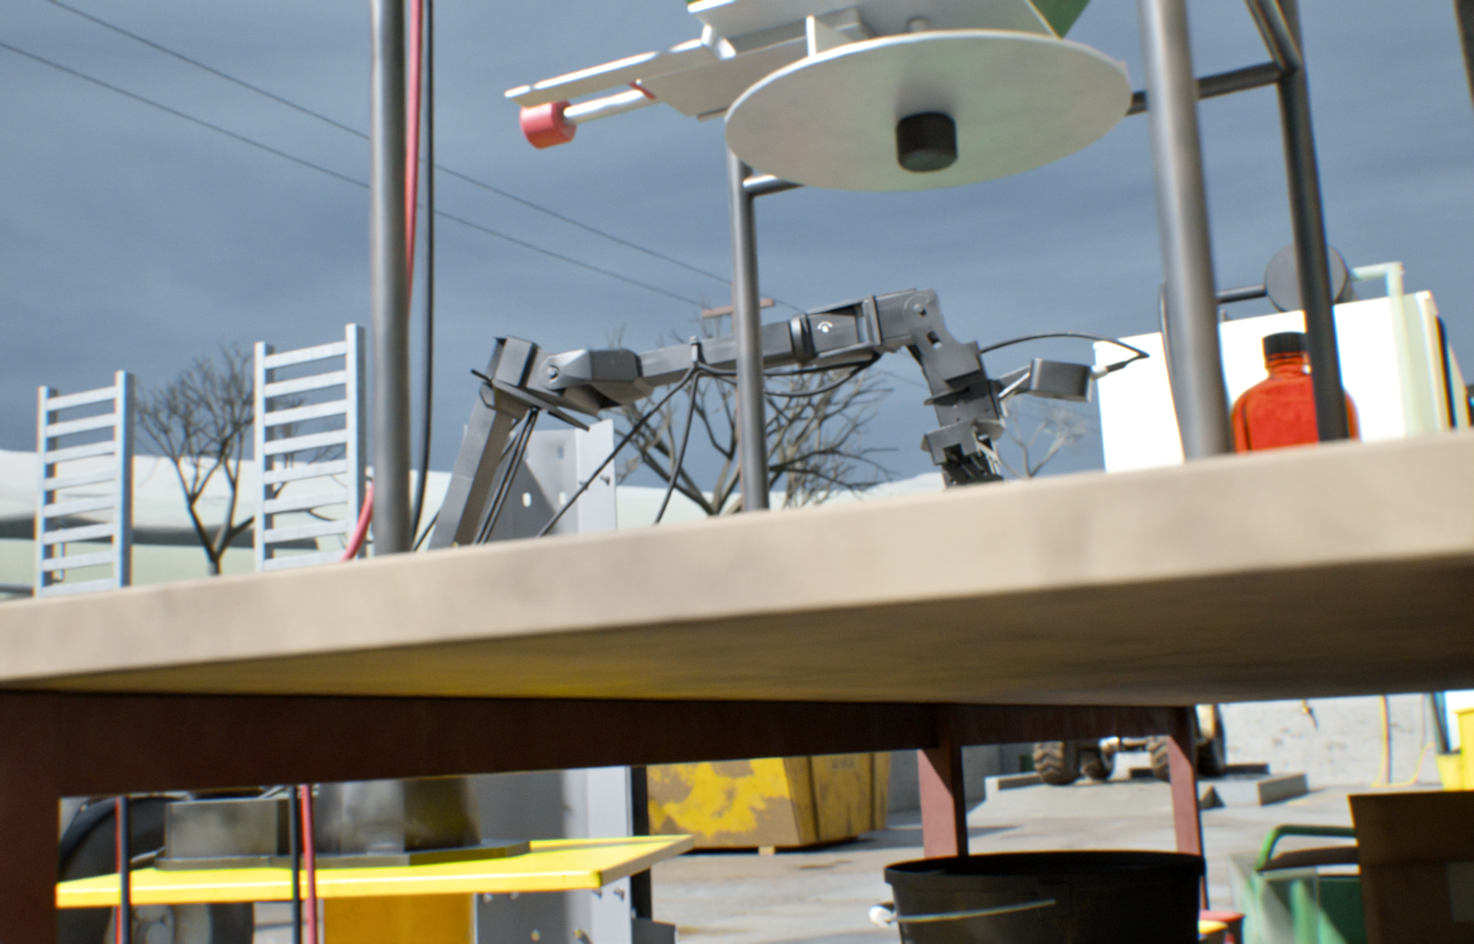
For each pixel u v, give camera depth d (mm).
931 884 1409
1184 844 2843
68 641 672
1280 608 585
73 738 772
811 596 518
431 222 852
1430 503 436
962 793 1803
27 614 685
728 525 535
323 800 1327
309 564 4037
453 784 1324
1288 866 2080
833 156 893
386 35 772
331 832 1311
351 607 604
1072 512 482
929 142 833
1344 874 2998
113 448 4416
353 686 847
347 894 1134
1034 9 857
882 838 9496
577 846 1426
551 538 569
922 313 1290
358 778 947
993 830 9805
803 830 8409
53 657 675
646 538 549
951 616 552
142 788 805
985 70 787
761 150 879
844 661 818
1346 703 14188
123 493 4380
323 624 610
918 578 502
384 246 754
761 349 1096
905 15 853
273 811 1330
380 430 739
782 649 695
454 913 1310
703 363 1334
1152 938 1375
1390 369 1641
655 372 1343
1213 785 11428
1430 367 1625
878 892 6065
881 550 509
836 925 5018
